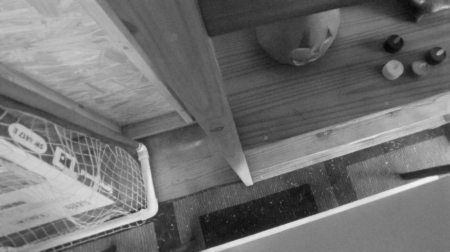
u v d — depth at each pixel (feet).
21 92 2.140
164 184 4.383
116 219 4.080
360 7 1.871
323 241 1.048
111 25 2.075
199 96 0.684
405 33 1.826
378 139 4.267
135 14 0.373
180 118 4.588
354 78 1.707
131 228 4.155
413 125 4.365
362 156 4.668
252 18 0.475
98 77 3.066
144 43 0.434
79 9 2.167
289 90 1.661
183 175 4.440
